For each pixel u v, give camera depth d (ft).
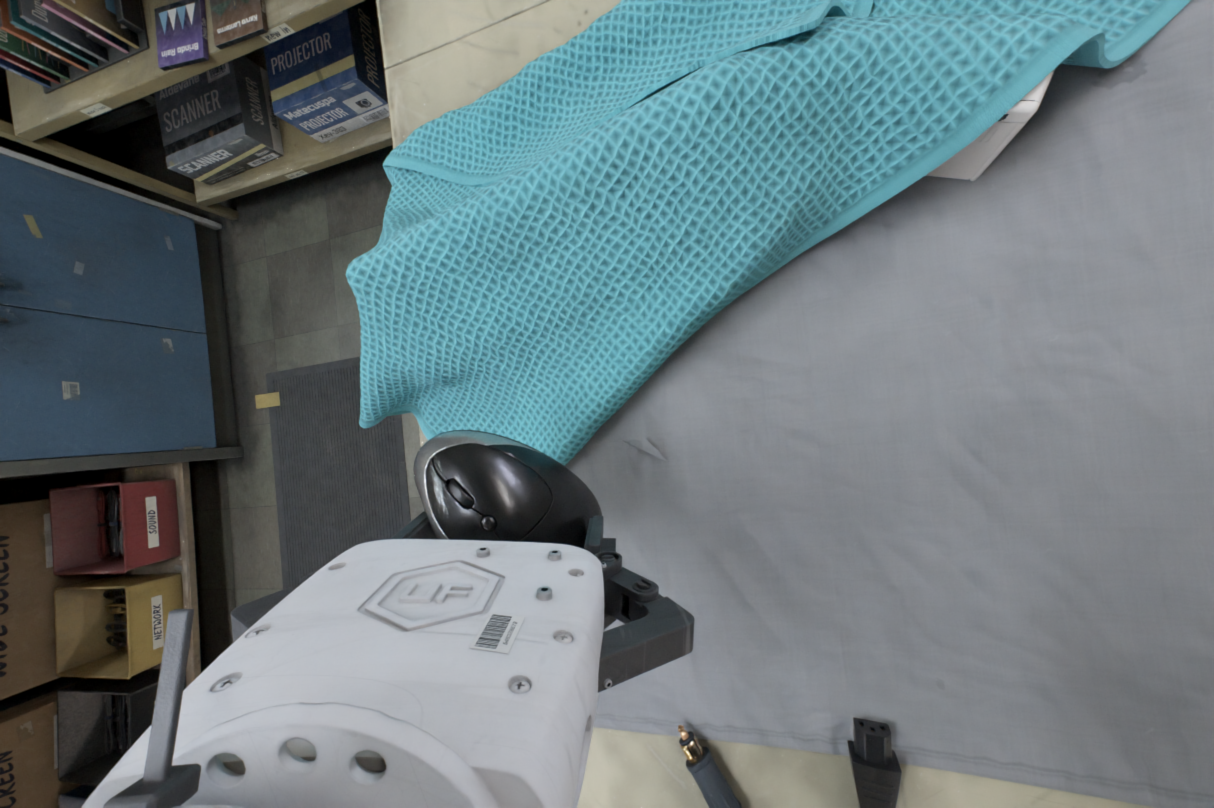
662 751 1.120
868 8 0.945
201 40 3.541
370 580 0.500
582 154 0.802
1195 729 0.830
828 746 1.002
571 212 0.857
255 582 5.851
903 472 0.952
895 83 0.742
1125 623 0.852
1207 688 0.824
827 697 1.000
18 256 4.438
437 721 0.324
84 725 5.551
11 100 4.304
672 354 1.099
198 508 6.159
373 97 4.342
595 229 0.875
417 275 0.950
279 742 0.278
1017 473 0.894
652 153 0.789
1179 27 0.828
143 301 5.168
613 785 1.160
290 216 5.600
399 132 1.344
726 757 1.073
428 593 0.473
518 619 0.437
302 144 4.947
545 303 0.968
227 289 5.949
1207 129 0.817
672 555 1.104
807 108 0.769
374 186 5.202
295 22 3.354
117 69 3.881
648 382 1.117
